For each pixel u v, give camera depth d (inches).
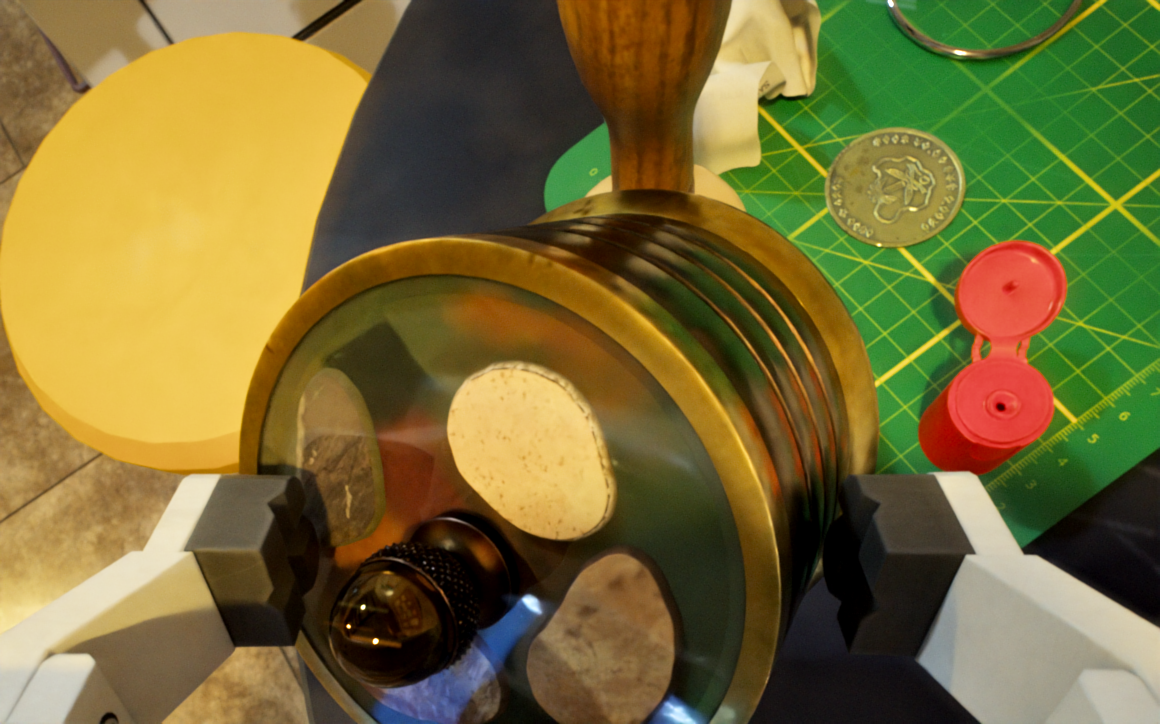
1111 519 8.22
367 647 3.34
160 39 36.03
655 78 4.61
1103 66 8.95
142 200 21.81
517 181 10.04
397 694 4.81
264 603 3.98
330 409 4.14
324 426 4.21
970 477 3.84
